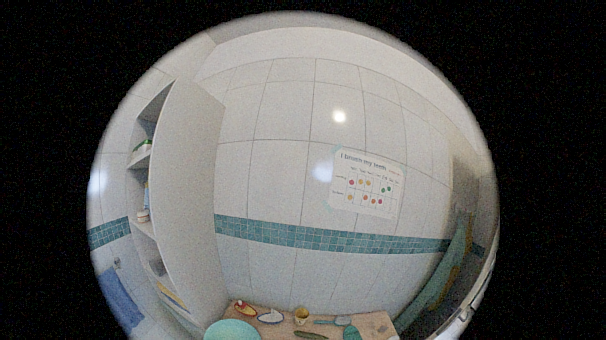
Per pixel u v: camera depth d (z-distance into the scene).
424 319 0.518
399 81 0.216
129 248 0.231
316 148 0.376
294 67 0.284
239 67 0.288
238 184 0.431
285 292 0.528
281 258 0.483
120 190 0.176
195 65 0.222
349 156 0.368
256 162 0.407
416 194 0.359
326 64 0.263
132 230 0.254
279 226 0.452
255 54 0.261
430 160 0.308
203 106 0.247
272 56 0.268
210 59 0.250
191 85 0.151
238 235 0.480
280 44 0.229
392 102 0.277
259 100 0.345
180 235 0.293
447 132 0.226
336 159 0.376
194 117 0.236
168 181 0.226
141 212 0.238
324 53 0.240
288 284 0.513
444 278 0.313
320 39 0.191
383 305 0.509
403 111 0.277
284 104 0.344
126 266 0.190
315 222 0.434
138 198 0.285
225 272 0.543
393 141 0.328
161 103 0.154
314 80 0.302
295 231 0.449
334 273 0.476
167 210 0.237
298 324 0.470
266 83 0.319
